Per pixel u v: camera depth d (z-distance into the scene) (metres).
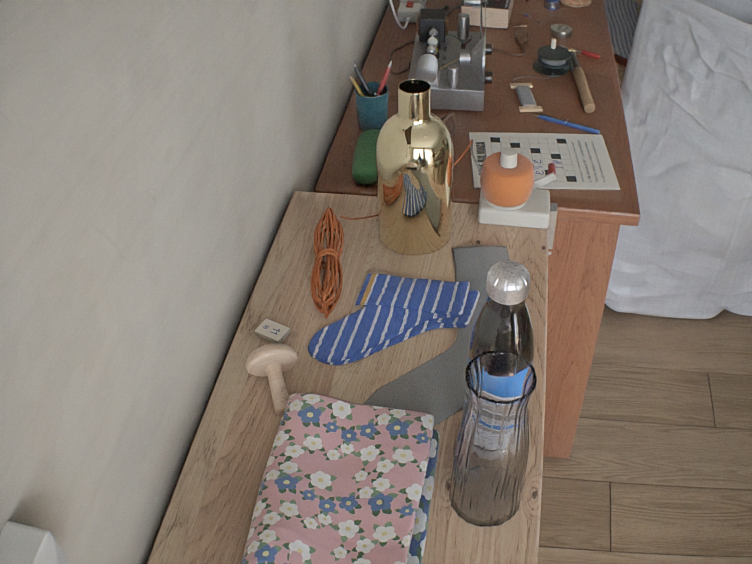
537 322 1.085
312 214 1.279
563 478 1.866
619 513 1.781
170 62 0.811
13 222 0.559
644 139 1.917
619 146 1.556
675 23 1.727
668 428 1.959
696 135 1.803
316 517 0.802
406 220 1.154
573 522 1.771
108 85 0.683
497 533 0.845
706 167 1.837
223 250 1.040
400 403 0.982
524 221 1.230
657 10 1.766
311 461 0.857
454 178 1.480
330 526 0.799
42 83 0.575
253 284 1.186
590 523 1.766
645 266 2.115
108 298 0.728
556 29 1.936
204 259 0.973
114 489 0.762
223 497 0.888
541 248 1.202
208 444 0.945
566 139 1.572
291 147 1.326
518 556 0.822
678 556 1.683
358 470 0.857
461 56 1.618
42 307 0.611
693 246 1.989
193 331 0.956
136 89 0.740
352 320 1.089
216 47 0.937
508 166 1.195
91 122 0.661
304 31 1.330
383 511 0.813
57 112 0.603
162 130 0.812
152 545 0.864
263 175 1.185
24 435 0.592
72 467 0.674
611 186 1.449
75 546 0.681
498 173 1.187
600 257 1.490
